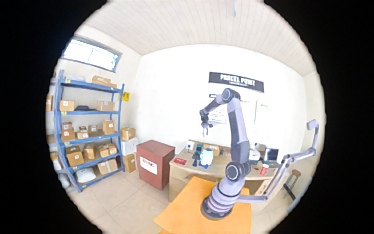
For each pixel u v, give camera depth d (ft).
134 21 1.944
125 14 1.174
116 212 1.256
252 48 3.035
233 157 1.000
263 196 0.611
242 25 1.761
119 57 4.044
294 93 2.274
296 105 2.269
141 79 5.780
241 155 0.892
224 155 3.598
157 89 5.287
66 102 0.926
